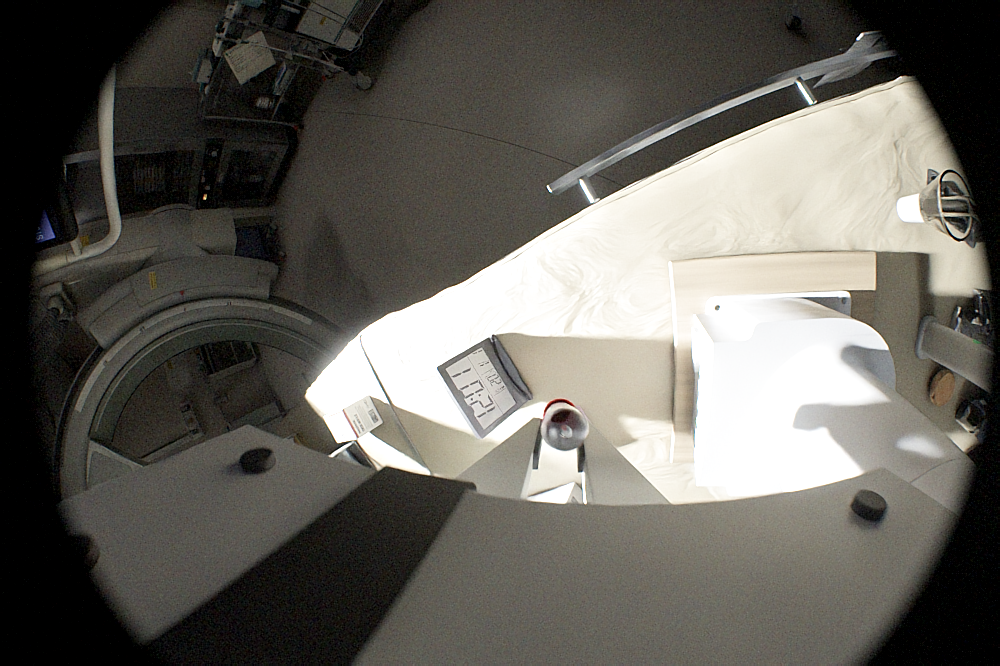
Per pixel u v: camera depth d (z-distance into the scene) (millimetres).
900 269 97
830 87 371
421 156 1226
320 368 1571
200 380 2741
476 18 852
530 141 990
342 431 428
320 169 1614
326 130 1489
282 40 1024
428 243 1359
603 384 262
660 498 61
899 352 110
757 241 166
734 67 543
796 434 91
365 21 867
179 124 793
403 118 1201
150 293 608
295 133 1676
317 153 1591
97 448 330
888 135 66
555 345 273
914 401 102
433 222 1309
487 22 844
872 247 110
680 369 213
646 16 592
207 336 997
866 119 75
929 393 86
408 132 1215
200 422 2572
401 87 1145
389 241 1477
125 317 501
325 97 1414
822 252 133
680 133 742
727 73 567
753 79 529
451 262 1330
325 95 1409
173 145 799
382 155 1331
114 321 455
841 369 85
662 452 252
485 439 356
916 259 83
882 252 105
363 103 1283
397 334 372
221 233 983
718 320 168
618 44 694
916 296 90
